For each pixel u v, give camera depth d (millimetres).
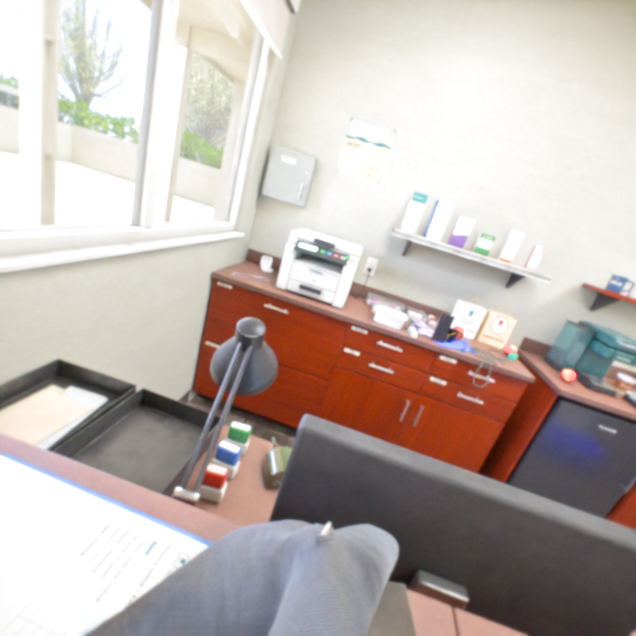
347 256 1803
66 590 295
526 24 1725
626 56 1696
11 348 864
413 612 363
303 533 304
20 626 267
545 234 1986
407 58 1851
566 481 1843
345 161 2052
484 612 471
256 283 1884
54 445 766
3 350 845
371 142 1998
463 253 1900
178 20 4589
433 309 2203
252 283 1862
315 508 467
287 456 858
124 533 351
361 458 431
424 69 1852
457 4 1748
